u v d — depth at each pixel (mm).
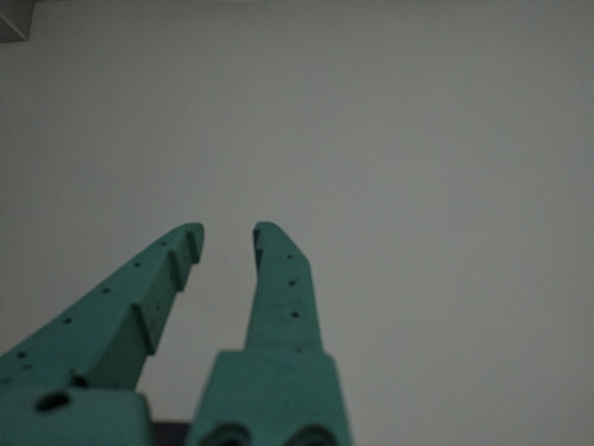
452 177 300
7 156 330
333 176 306
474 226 290
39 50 352
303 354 62
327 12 340
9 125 337
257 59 334
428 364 271
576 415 258
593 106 304
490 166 299
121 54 345
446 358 271
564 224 286
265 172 311
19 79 346
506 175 297
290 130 317
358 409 268
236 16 345
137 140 325
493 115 308
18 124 336
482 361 269
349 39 332
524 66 316
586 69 311
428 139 308
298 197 305
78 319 83
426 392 268
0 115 340
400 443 262
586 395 260
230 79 332
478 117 309
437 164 303
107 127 330
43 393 55
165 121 327
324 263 292
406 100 316
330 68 327
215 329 287
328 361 61
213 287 294
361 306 283
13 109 340
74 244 309
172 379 281
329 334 280
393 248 291
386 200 299
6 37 346
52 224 314
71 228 312
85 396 55
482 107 310
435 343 274
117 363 82
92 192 318
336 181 305
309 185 306
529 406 261
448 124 309
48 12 360
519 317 274
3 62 352
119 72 341
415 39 328
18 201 320
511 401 263
